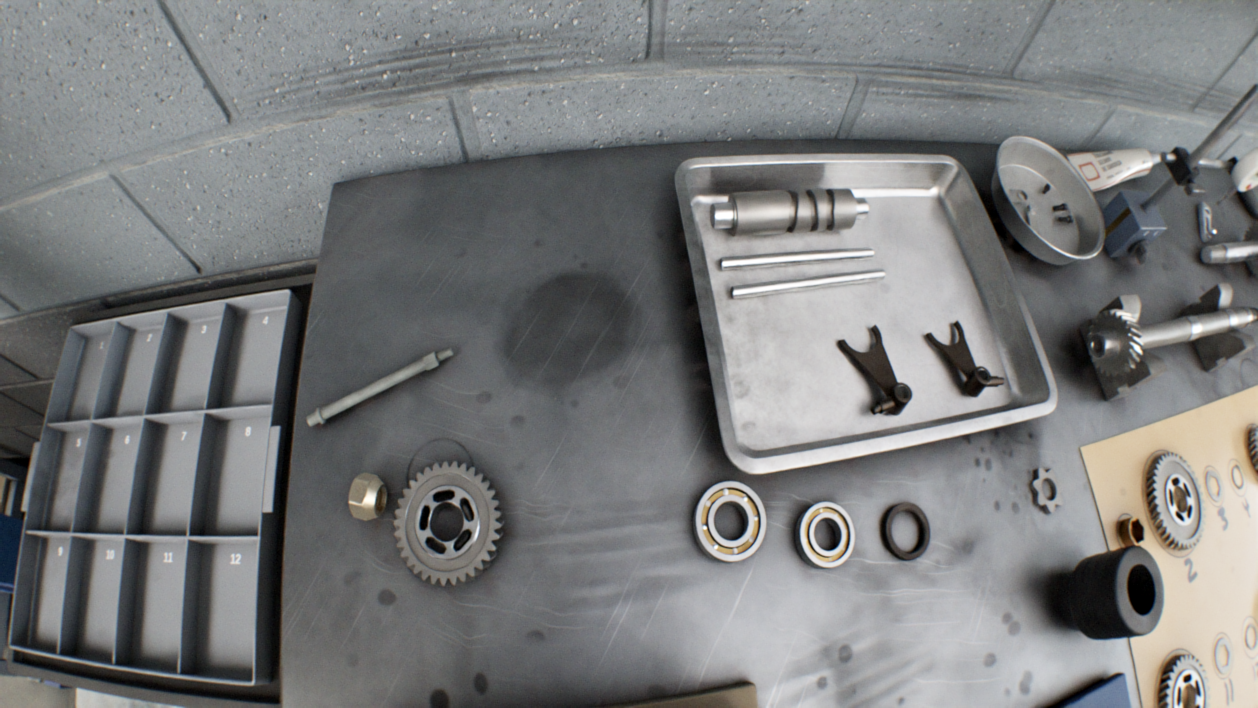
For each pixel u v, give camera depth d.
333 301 0.432
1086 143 0.573
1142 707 0.301
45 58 0.290
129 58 0.324
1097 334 0.385
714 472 0.386
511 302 0.437
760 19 0.416
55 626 0.388
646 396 0.408
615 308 0.438
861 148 0.527
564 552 0.359
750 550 0.351
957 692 0.320
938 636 0.337
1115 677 0.303
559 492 0.376
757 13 0.411
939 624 0.341
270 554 0.444
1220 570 0.344
